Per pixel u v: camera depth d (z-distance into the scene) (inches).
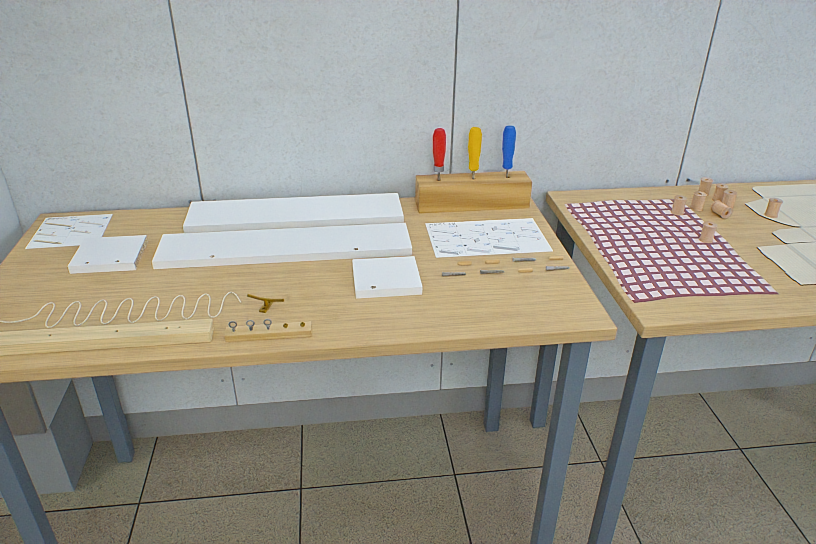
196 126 60.99
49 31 55.33
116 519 69.68
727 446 79.36
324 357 45.63
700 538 68.39
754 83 65.57
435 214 62.85
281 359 45.27
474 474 75.32
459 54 60.51
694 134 67.69
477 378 81.46
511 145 61.56
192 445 78.66
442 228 60.37
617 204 64.99
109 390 70.65
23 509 51.26
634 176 69.38
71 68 57.05
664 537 68.46
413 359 78.64
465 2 58.20
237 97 60.07
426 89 61.83
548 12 59.53
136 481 73.99
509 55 61.12
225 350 44.92
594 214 63.07
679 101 65.59
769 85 65.88
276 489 73.24
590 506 71.69
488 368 77.53
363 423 82.05
